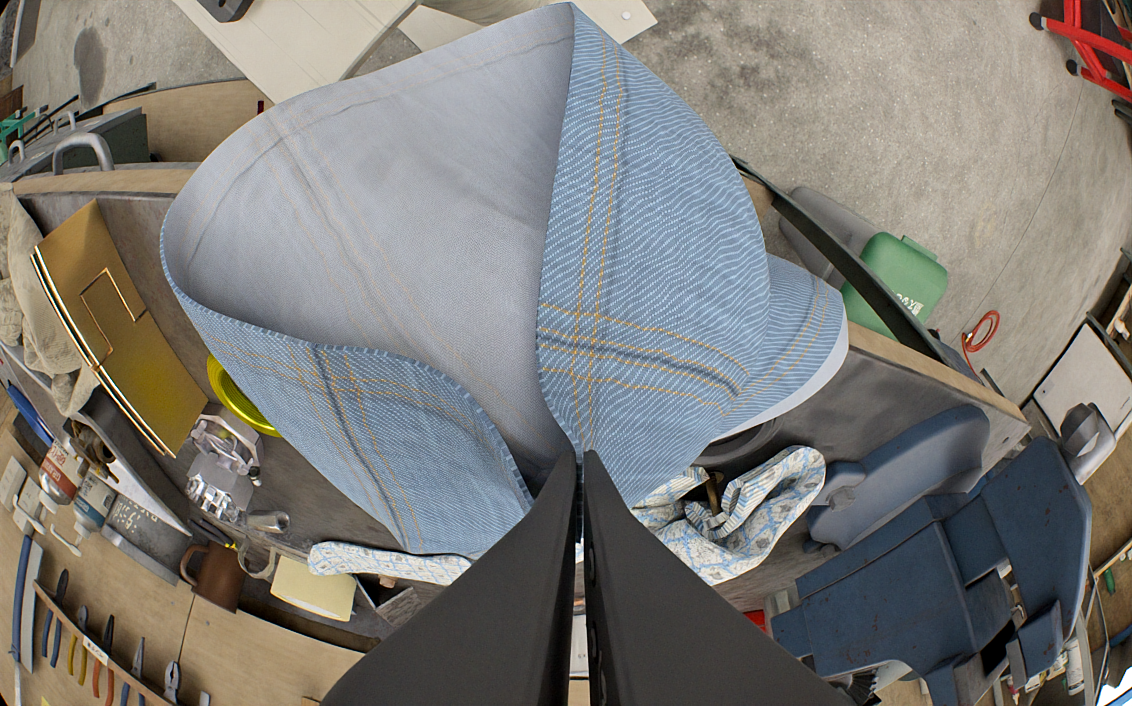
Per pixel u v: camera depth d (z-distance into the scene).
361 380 0.088
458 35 0.638
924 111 0.672
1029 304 1.083
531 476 0.113
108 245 0.080
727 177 0.110
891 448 0.177
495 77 0.135
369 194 0.099
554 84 0.144
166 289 0.104
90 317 0.074
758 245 0.112
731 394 0.123
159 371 0.116
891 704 0.489
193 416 0.137
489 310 0.101
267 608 0.425
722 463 0.169
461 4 0.283
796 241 0.856
